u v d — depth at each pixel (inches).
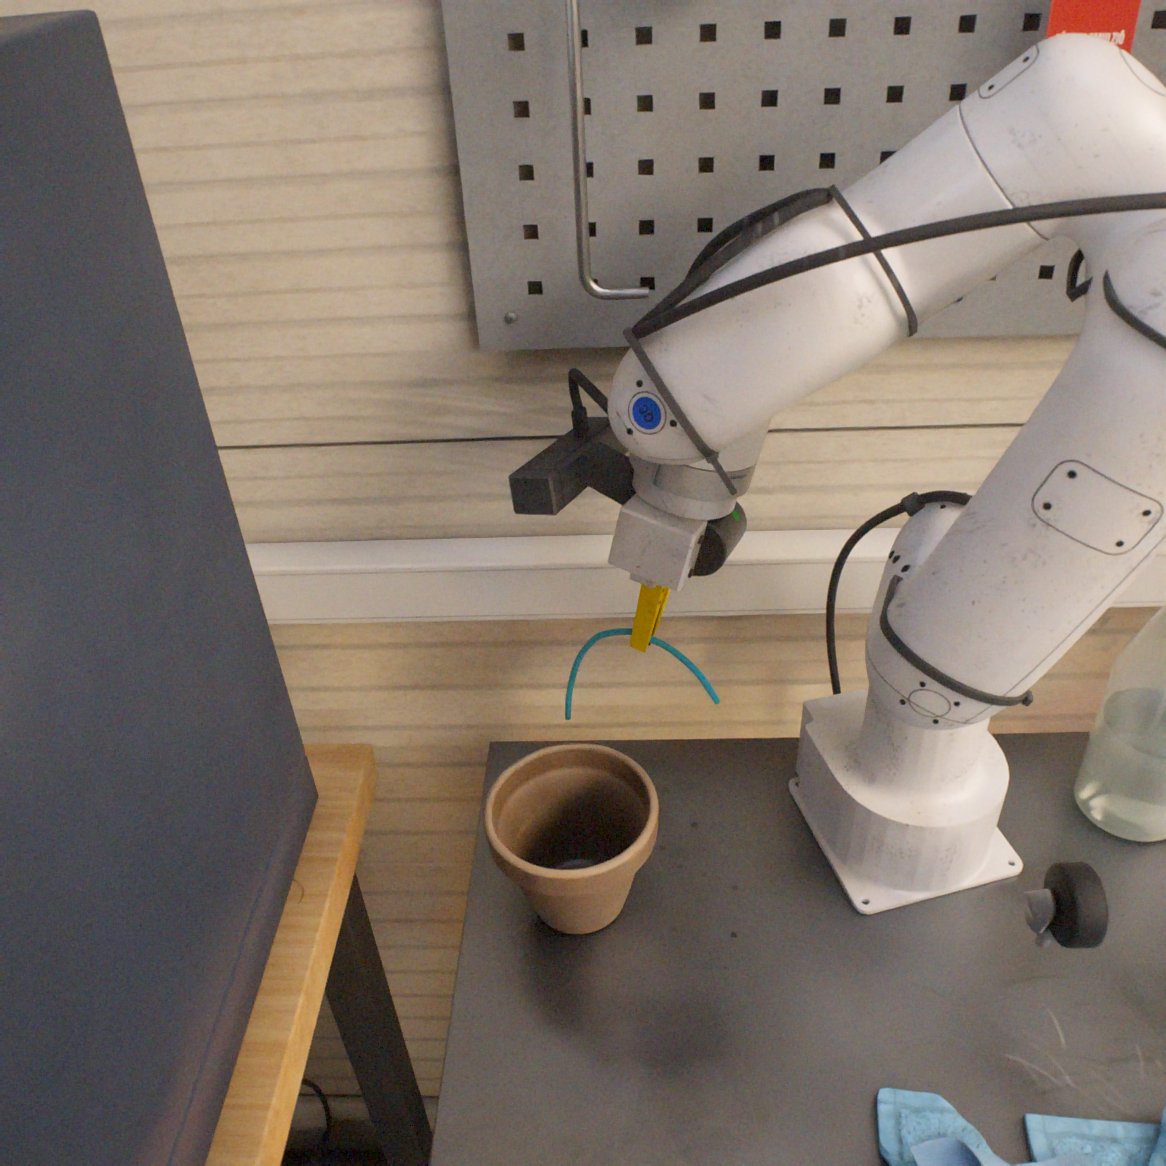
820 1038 24.57
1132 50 23.12
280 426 30.53
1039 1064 23.69
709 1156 22.44
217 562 24.42
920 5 22.78
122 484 19.89
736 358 19.72
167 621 21.72
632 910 27.89
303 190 26.38
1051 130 17.02
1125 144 16.87
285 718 28.90
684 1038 24.77
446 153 25.77
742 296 19.28
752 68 23.70
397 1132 43.73
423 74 24.68
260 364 29.36
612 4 23.01
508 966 26.66
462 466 31.11
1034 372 28.69
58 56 17.68
